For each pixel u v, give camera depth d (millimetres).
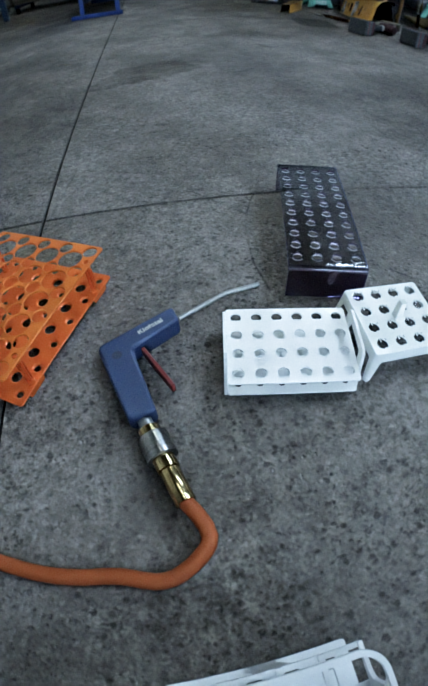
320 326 418
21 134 860
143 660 257
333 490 342
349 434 375
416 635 259
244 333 414
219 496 342
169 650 263
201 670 253
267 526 324
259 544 315
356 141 770
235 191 639
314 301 483
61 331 451
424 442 365
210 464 361
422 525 316
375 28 1601
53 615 276
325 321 422
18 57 1524
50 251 558
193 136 783
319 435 376
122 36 1604
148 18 1964
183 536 320
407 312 417
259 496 341
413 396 398
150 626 274
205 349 442
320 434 376
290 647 262
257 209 605
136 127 829
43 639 263
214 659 258
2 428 384
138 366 401
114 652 260
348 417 386
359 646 218
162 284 506
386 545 308
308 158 715
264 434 378
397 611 273
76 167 720
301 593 288
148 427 357
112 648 262
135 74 1123
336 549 309
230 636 269
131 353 410
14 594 285
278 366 388
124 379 389
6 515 328
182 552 312
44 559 305
